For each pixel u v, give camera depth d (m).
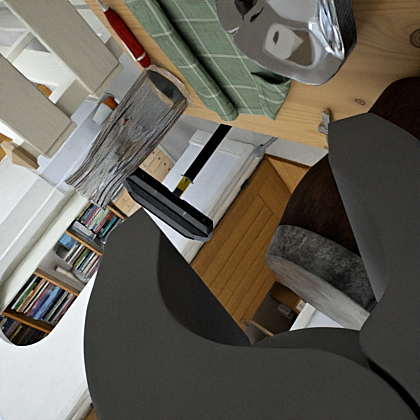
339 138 0.121
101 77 1.826
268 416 0.073
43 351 2.785
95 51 1.774
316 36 0.325
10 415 2.640
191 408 0.080
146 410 0.083
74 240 3.855
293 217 0.303
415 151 0.102
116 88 3.489
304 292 0.337
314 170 0.315
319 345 0.089
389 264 0.081
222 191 2.708
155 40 0.528
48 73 2.210
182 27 0.472
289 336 0.094
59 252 3.936
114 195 3.989
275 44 0.354
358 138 0.117
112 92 3.644
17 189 3.718
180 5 0.438
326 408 0.069
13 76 1.594
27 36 2.597
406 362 0.069
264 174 2.846
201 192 2.818
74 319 2.796
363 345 0.073
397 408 0.065
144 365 0.091
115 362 0.095
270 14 0.341
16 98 1.625
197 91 0.569
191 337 0.090
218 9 0.341
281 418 0.072
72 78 1.802
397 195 0.092
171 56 0.510
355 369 0.071
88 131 3.819
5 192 3.800
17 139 1.761
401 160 0.101
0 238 3.588
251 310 3.207
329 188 0.288
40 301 3.813
